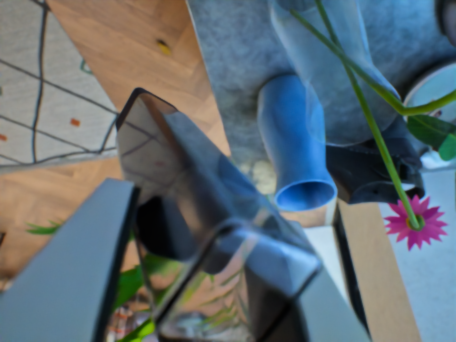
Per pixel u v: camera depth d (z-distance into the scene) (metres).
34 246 3.225
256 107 0.482
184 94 1.607
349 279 2.593
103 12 1.240
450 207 0.665
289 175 0.351
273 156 0.387
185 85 1.560
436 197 0.684
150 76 1.509
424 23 0.371
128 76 1.504
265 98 0.422
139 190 0.070
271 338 0.062
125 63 1.443
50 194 2.374
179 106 1.674
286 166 0.363
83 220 0.057
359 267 0.949
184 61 1.445
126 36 1.332
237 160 0.591
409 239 0.279
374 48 0.400
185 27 1.307
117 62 1.437
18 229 2.880
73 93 1.571
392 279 0.664
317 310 0.058
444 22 0.357
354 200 0.542
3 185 2.259
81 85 1.531
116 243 0.055
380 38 0.388
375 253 0.768
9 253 3.389
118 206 0.063
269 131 0.398
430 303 0.570
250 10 0.357
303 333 0.054
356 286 2.441
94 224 0.057
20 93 1.557
